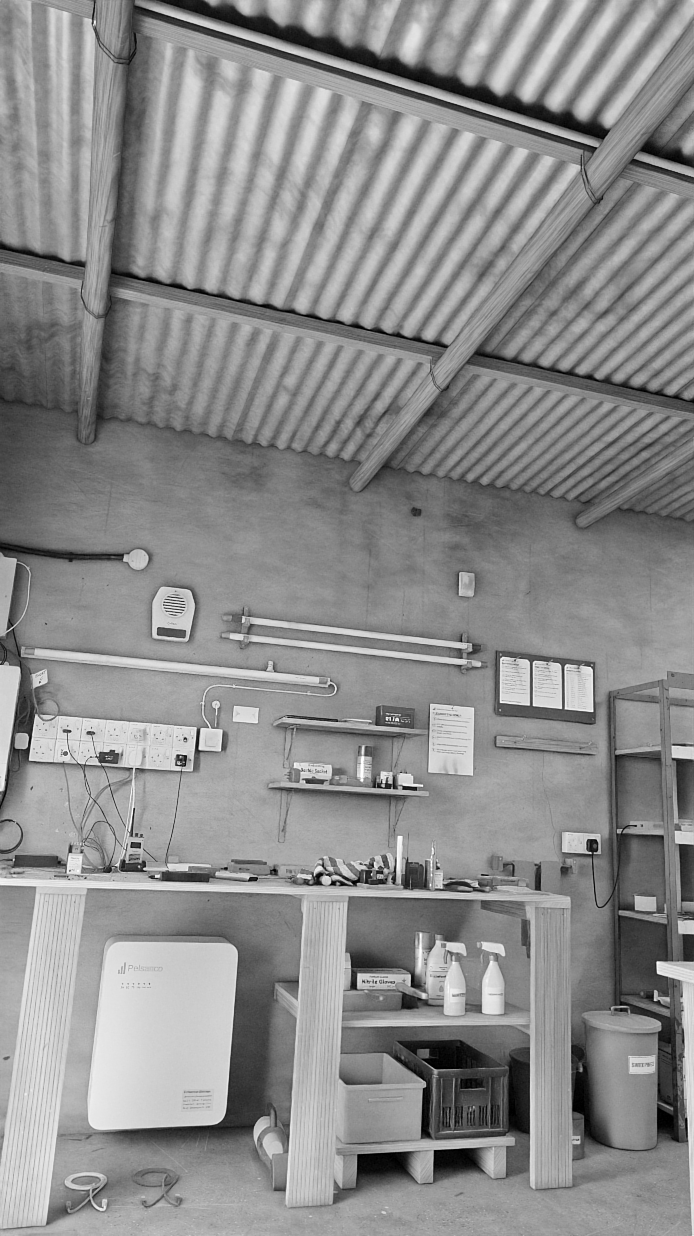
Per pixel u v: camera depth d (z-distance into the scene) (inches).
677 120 83.28
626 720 159.94
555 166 89.03
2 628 127.71
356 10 73.89
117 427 142.84
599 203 87.10
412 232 99.41
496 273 105.51
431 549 155.45
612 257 102.21
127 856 120.90
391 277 106.67
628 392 127.33
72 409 140.52
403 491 156.27
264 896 133.82
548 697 155.36
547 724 154.86
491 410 136.99
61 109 84.62
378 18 75.03
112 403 138.56
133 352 124.06
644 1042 127.54
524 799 150.46
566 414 137.09
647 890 153.74
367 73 77.51
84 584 135.83
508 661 154.51
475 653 153.66
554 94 81.39
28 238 103.25
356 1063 124.30
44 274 104.72
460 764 148.03
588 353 121.17
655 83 74.29
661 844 156.55
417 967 133.57
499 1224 98.70
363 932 137.22
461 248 101.39
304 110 84.21
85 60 79.85
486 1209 102.47
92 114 80.28
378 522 153.48
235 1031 128.40
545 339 117.69
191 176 92.36
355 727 136.57
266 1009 130.39
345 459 153.85
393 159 89.19
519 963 143.75
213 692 138.24
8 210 98.17
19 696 129.48
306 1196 100.79
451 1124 111.79
